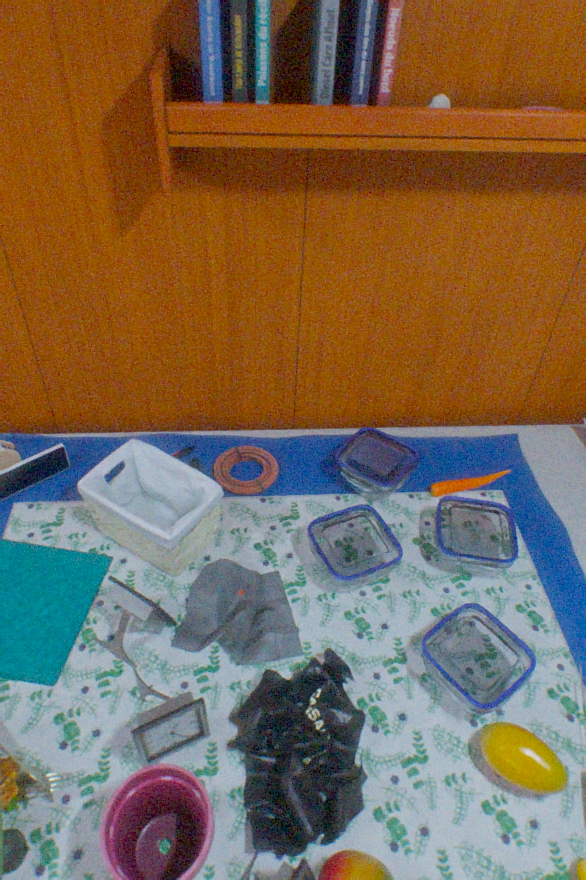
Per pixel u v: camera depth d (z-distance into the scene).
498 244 1.277
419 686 1.046
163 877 0.828
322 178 1.161
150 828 0.869
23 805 0.895
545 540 1.284
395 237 1.251
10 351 1.375
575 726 1.007
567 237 1.276
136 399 1.492
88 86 1.031
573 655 1.099
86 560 1.202
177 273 1.274
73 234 1.203
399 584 1.193
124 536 1.199
